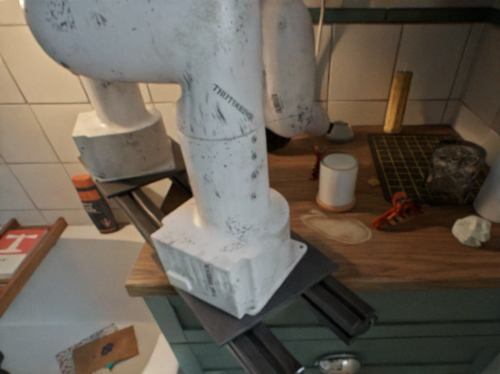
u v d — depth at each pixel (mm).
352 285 452
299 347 610
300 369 310
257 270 317
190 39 210
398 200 517
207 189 293
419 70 745
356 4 662
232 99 239
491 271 459
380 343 608
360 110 804
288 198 590
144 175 557
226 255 305
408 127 818
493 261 473
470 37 702
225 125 251
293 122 473
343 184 525
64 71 724
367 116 815
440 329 580
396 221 528
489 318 573
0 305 768
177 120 261
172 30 207
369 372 694
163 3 200
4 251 890
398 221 527
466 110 761
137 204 518
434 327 574
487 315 566
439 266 466
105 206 932
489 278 453
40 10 209
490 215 535
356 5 663
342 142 753
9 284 800
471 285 460
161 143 559
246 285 328
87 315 1240
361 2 660
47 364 1131
